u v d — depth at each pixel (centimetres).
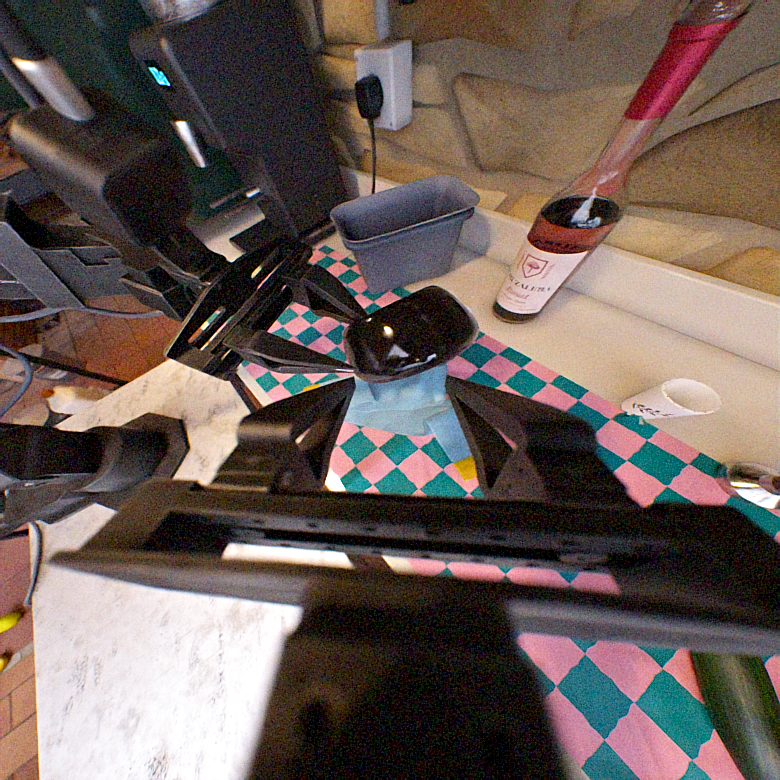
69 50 35.9
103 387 175.3
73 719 29.8
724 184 23.6
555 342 36.0
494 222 40.1
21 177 187.9
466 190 34.7
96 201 9.2
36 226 16.1
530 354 35.8
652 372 31.7
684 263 30.4
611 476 5.9
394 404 35.2
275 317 19.9
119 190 9.2
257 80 34.2
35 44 6.9
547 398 32.4
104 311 19.6
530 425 6.8
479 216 41.2
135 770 26.9
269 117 37.7
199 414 47.5
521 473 6.9
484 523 5.3
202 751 26.7
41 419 109.8
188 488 6.6
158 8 28.8
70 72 37.1
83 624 34.4
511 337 37.6
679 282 29.5
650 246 30.6
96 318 217.1
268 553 34.4
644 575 5.7
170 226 12.7
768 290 26.4
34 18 33.0
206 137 38.2
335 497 6.3
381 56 32.3
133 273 15.5
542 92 27.8
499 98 30.2
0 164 185.2
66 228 16.6
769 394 28.4
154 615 33.4
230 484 6.5
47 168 8.4
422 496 6.2
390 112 37.0
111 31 36.6
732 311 28.1
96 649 32.7
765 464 25.6
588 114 26.1
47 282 16.3
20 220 15.6
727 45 19.3
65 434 36.0
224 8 28.8
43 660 33.2
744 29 18.5
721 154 22.5
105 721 29.2
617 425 29.5
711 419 28.3
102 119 8.5
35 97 9.3
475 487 29.2
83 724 29.5
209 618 32.1
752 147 21.2
